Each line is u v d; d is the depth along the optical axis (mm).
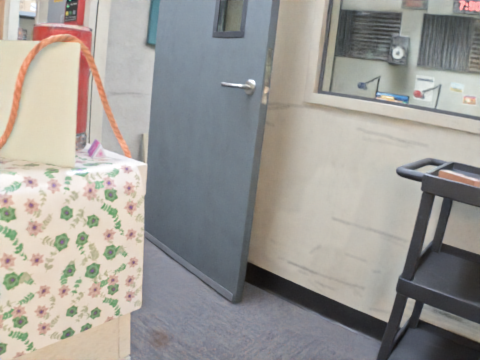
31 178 358
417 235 1059
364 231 1646
